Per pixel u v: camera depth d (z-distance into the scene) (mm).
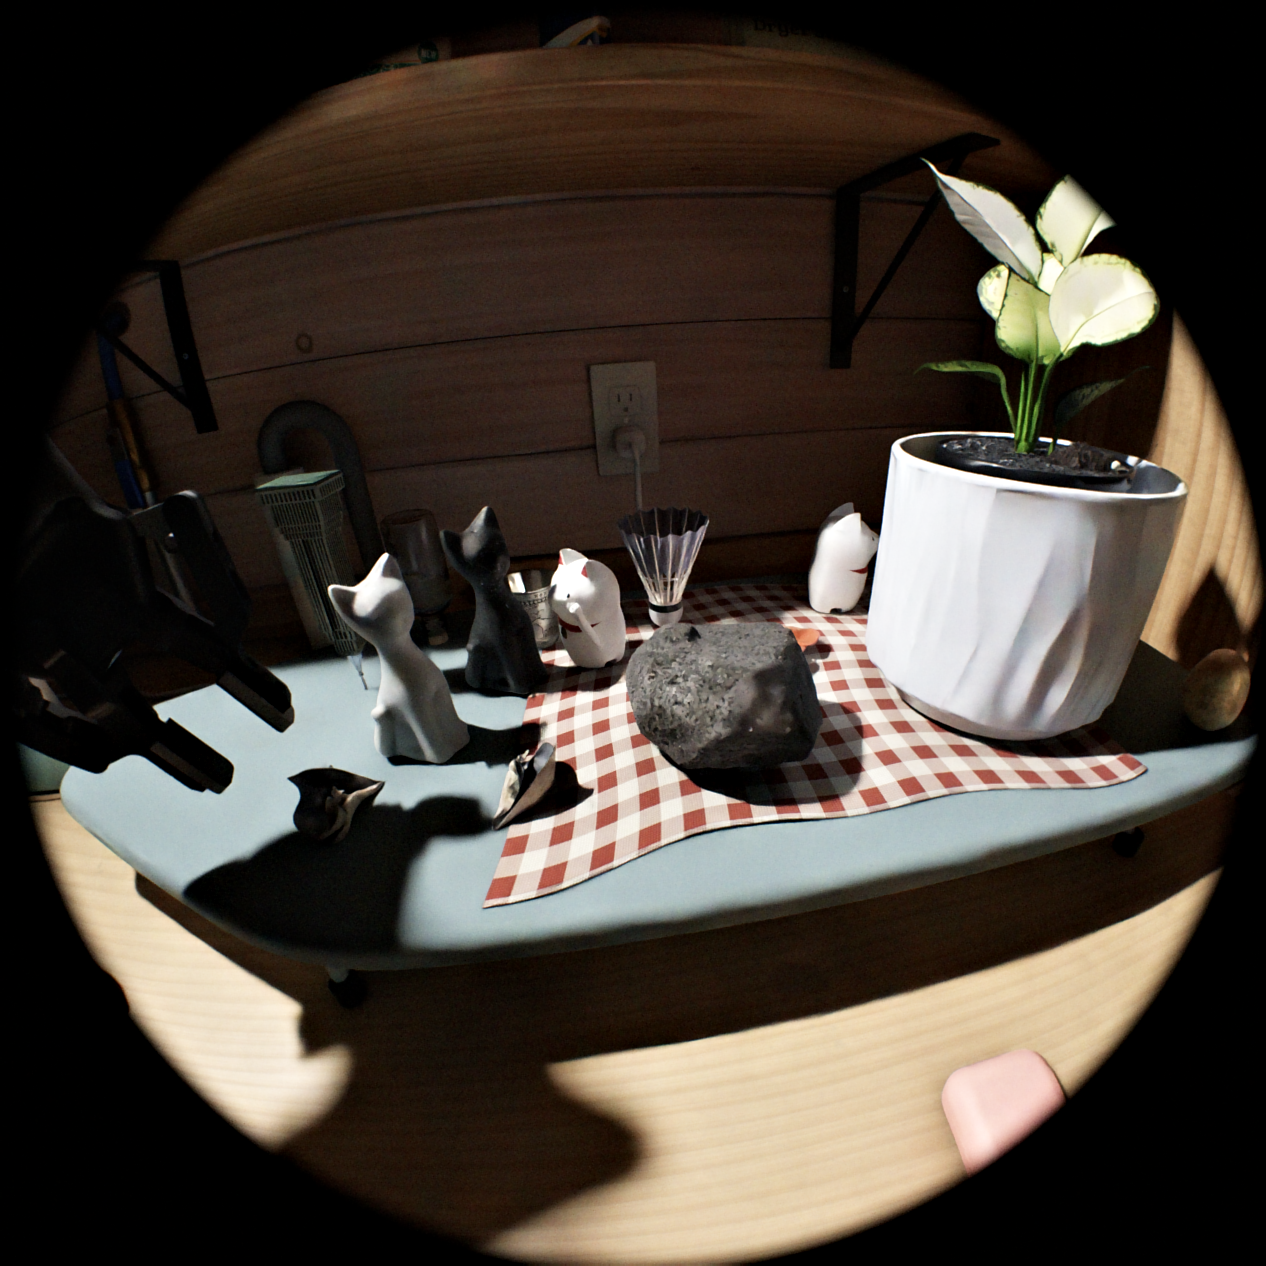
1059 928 269
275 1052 237
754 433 612
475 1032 251
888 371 589
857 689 337
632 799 270
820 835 244
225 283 471
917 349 580
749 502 646
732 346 562
